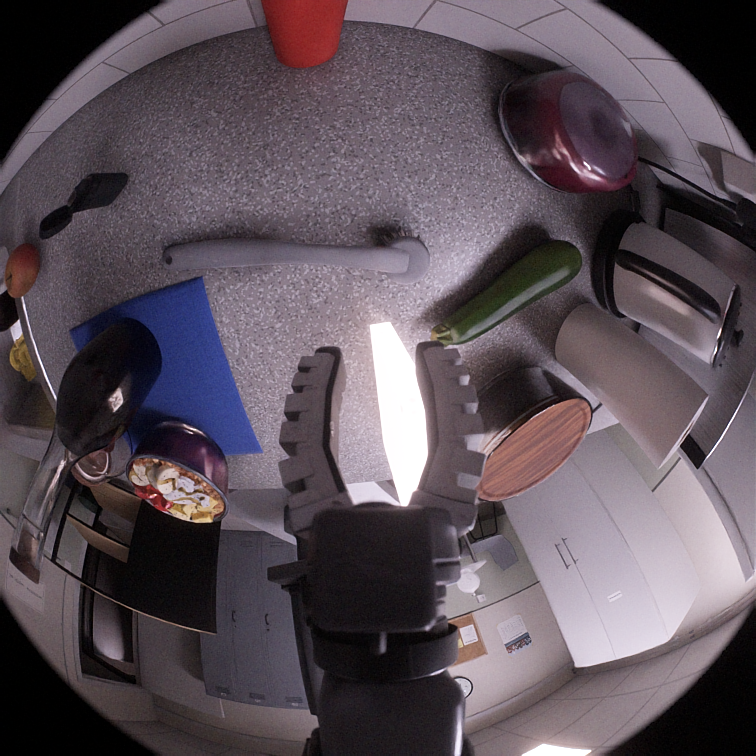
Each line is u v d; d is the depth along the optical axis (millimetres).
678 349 262
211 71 81
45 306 135
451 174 198
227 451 333
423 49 106
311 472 89
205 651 1019
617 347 240
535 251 230
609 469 1311
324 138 162
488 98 146
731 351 139
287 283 233
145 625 1053
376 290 256
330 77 122
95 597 1025
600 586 909
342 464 390
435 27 77
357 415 341
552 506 1525
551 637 1477
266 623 1420
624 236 218
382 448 386
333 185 190
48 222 57
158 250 178
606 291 288
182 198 158
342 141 167
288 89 122
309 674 321
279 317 250
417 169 193
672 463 955
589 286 296
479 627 1773
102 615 936
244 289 226
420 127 167
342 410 332
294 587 507
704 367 204
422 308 276
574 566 1186
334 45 86
